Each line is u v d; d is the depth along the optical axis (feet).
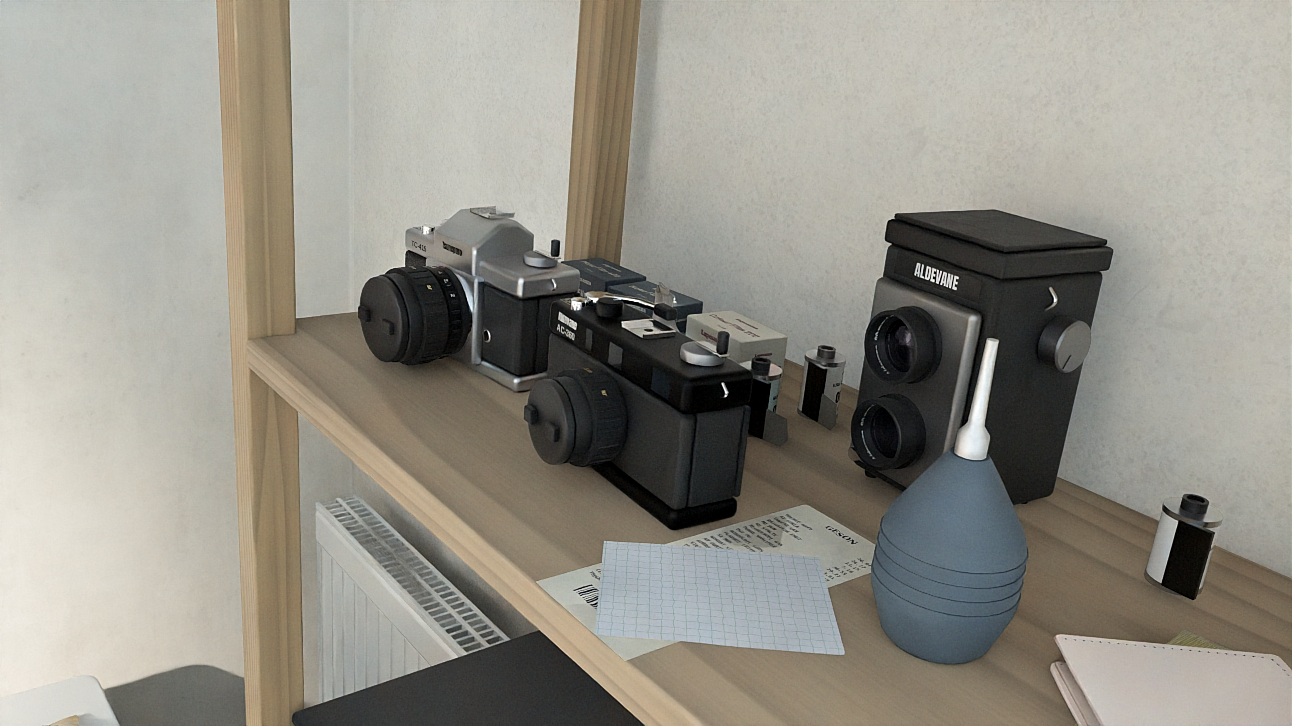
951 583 1.327
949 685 1.354
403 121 3.971
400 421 1.981
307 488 4.714
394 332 2.109
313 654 5.000
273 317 2.345
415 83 3.857
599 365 1.796
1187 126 1.773
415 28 3.801
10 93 3.578
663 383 1.631
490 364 2.214
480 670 2.884
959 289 1.689
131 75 3.784
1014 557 1.339
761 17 2.489
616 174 2.795
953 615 1.336
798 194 2.475
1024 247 1.636
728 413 1.649
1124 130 1.857
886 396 1.796
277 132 2.227
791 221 2.504
